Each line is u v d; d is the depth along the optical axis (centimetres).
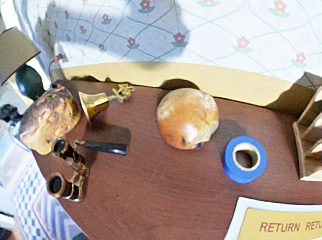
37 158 20.9
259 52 14.9
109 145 18.5
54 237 50.5
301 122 13.3
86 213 12.7
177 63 24.3
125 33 23.6
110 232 10.8
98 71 38.2
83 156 20.0
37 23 31.5
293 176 10.1
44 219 62.1
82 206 13.5
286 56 12.4
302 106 15.2
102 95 25.1
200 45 19.4
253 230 7.7
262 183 11.6
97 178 16.7
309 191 7.2
